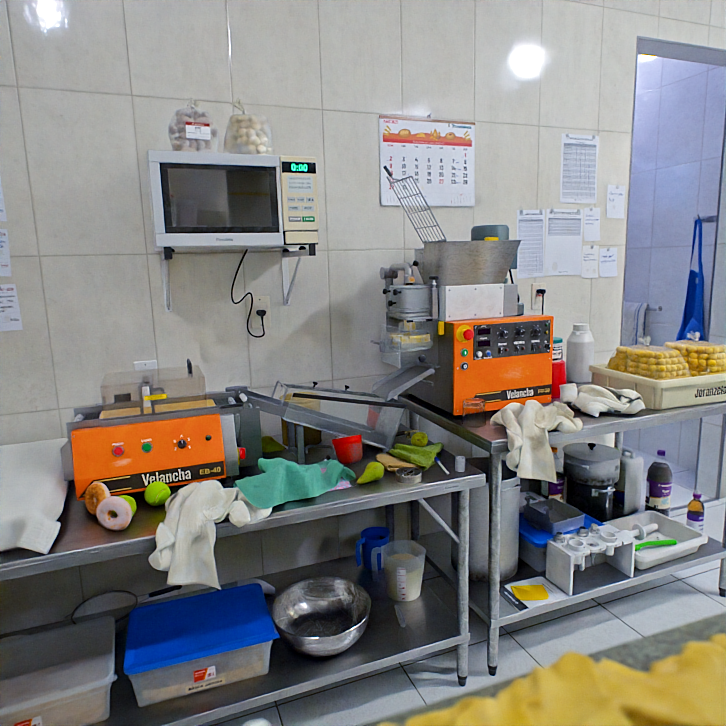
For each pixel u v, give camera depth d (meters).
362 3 2.052
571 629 2.133
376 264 2.232
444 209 2.304
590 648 2.027
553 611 2.245
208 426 1.643
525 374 1.993
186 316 1.997
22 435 1.865
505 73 2.309
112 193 1.851
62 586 1.986
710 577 2.450
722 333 3.111
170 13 1.831
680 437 3.720
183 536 1.383
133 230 1.891
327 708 1.786
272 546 2.257
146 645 1.604
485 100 2.295
